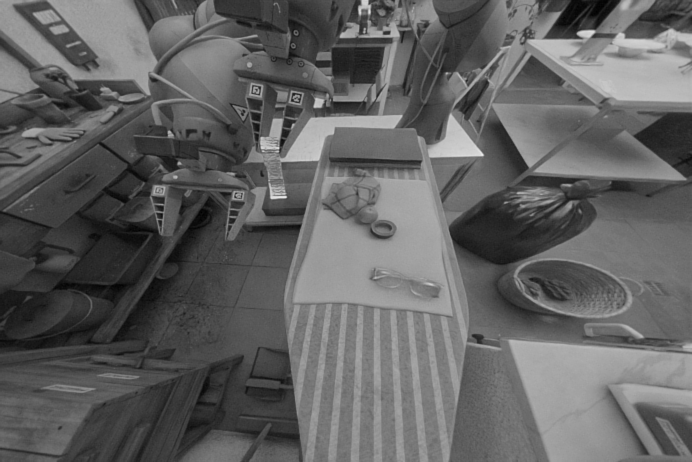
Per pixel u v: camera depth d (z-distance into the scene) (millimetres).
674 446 252
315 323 372
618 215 1534
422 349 344
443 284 409
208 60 257
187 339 1105
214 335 1114
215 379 884
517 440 339
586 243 1402
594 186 1723
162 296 1250
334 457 273
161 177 1222
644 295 1188
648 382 326
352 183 582
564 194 913
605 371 336
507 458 355
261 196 1543
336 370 330
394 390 313
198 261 1388
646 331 1078
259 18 153
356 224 505
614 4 3754
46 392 433
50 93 897
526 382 330
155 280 1313
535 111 2092
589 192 823
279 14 165
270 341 1091
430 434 284
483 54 603
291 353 346
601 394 319
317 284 415
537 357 349
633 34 2325
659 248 1366
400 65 2823
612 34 1208
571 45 1605
